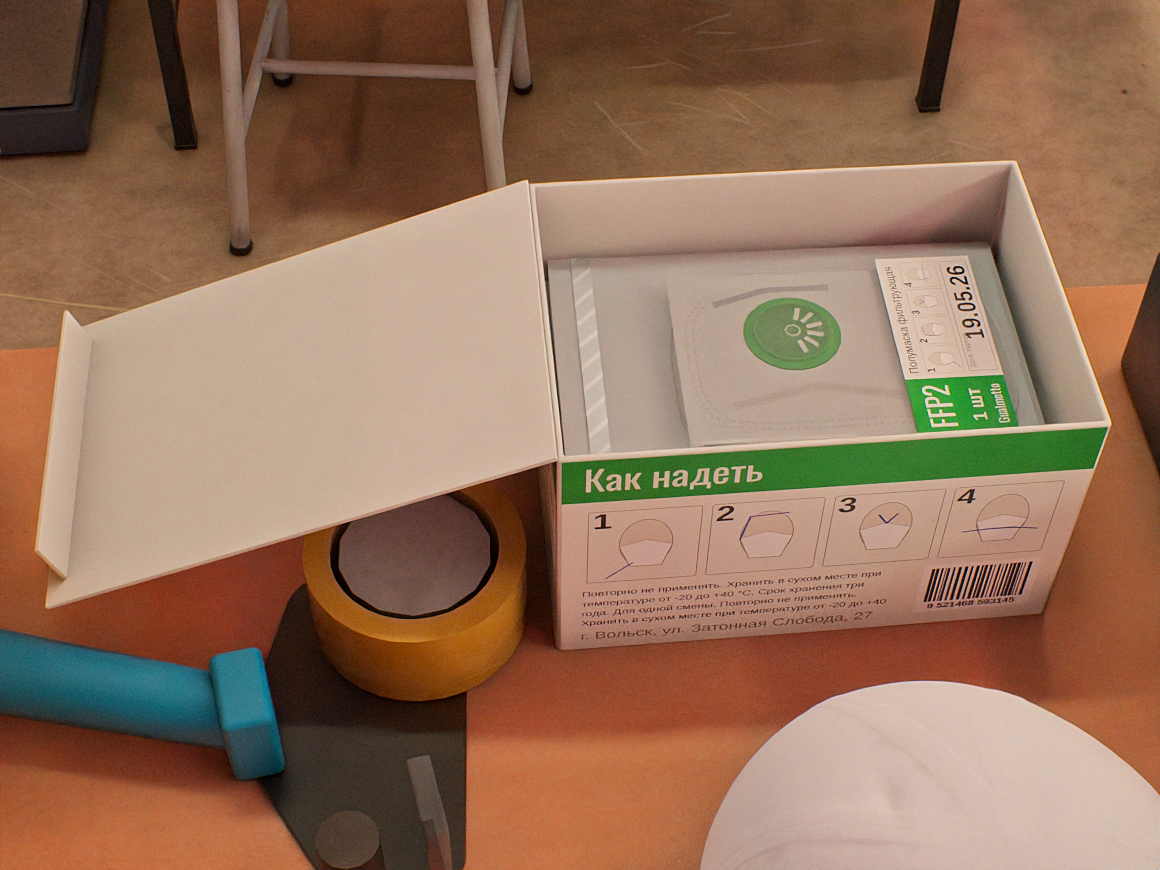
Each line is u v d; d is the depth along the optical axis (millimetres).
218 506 778
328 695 819
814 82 2356
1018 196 851
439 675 803
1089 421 774
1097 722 823
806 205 865
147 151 2242
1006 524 800
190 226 2157
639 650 843
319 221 2167
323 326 824
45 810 780
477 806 788
